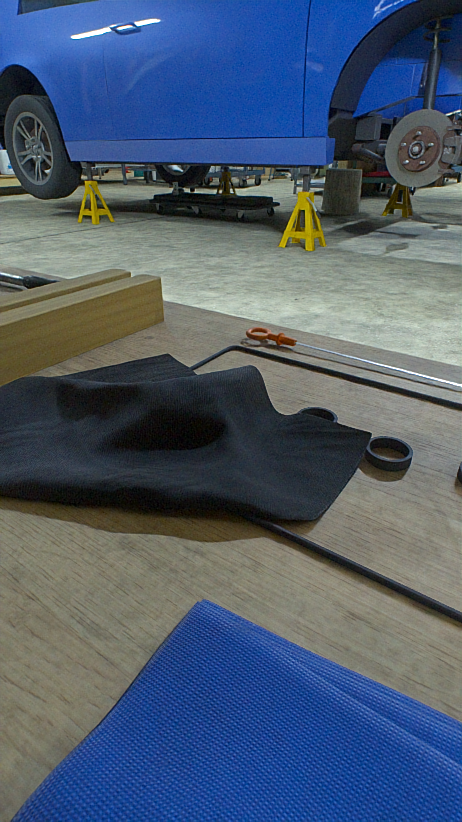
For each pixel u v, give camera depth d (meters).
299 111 2.011
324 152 2.037
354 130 2.355
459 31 1.830
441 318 1.360
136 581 0.269
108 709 0.207
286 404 0.454
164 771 0.176
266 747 0.185
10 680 0.219
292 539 0.295
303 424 0.401
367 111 2.130
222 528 0.307
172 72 2.268
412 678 0.219
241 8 1.977
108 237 2.592
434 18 1.777
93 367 0.531
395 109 2.621
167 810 0.160
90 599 0.258
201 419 0.380
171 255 2.154
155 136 2.500
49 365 0.532
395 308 1.444
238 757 0.180
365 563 0.280
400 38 1.921
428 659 0.227
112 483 0.321
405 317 1.367
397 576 0.272
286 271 1.873
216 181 6.856
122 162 2.786
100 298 0.564
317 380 0.500
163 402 0.385
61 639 0.237
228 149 2.302
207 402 0.388
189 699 0.205
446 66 1.894
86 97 2.639
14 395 0.454
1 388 0.473
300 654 0.224
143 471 0.338
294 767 0.179
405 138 1.873
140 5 2.256
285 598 0.259
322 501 0.326
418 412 0.440
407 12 1.708
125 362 0.537
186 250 2.258
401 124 1.883
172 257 2.115
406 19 1.768
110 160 2.789
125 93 2.475
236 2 1.983
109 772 0.174
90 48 2.491
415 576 0.272
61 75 2.674
